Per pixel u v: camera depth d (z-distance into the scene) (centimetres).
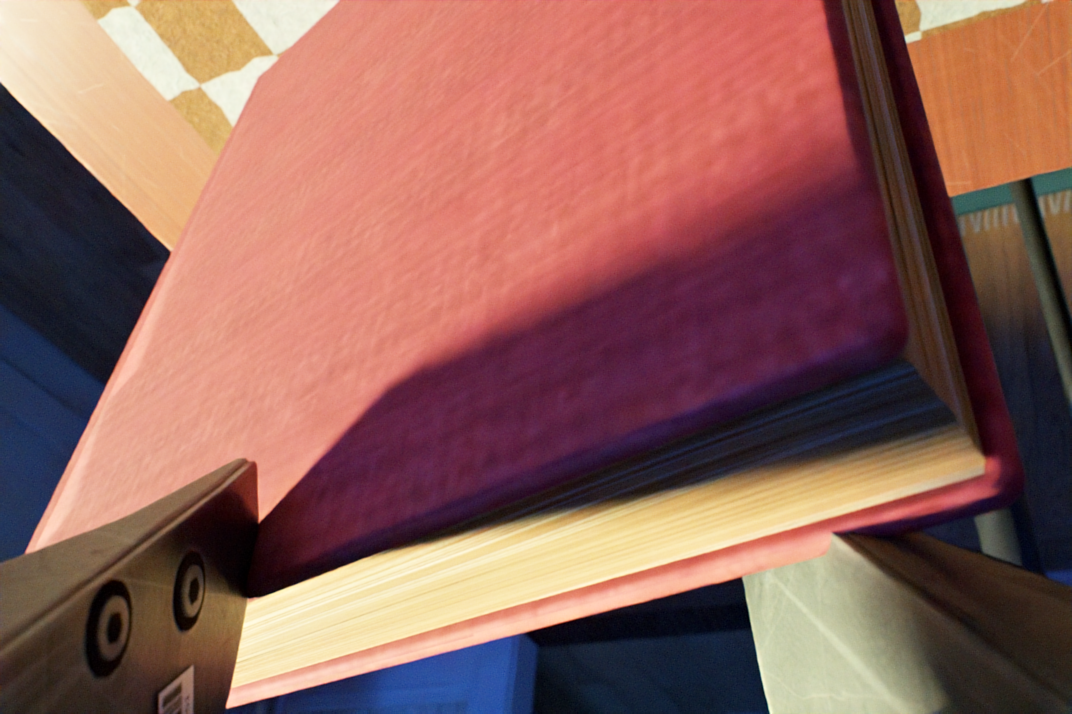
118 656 8.3
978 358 9.4
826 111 8.9
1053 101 29.0
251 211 21.9
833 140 8.6
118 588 8.3
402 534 10.2
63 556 8.5
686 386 8.2
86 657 7.8
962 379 9.2
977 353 9.4
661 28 12.2
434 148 15.7
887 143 10.7
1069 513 182.9
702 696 280.3
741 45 10.6
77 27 30.4
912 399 8.3
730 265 8.7
